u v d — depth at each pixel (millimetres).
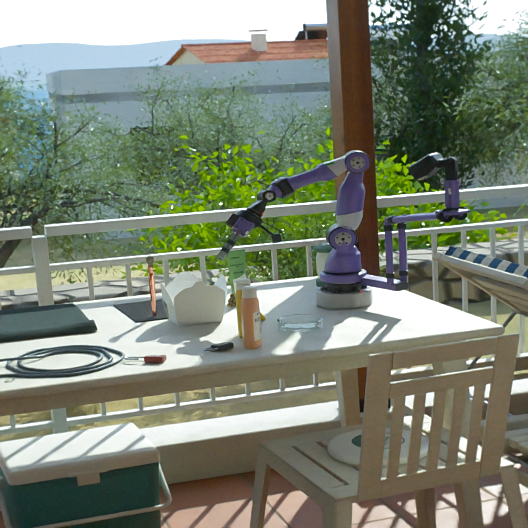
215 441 3429
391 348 2534
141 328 2765
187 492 3341
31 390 2278
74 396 2375
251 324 2494
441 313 2780
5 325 2844
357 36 3372
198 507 3221
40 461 2831
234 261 3012
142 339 2648
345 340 2549
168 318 2843
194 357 2458
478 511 2748
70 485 2816
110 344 2613
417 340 2551
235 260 3013
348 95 3400
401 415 2201
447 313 2777
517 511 2405
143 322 2831
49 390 2289
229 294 3140
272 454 2545
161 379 2368
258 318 2510
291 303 2981
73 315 2916
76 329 2734
